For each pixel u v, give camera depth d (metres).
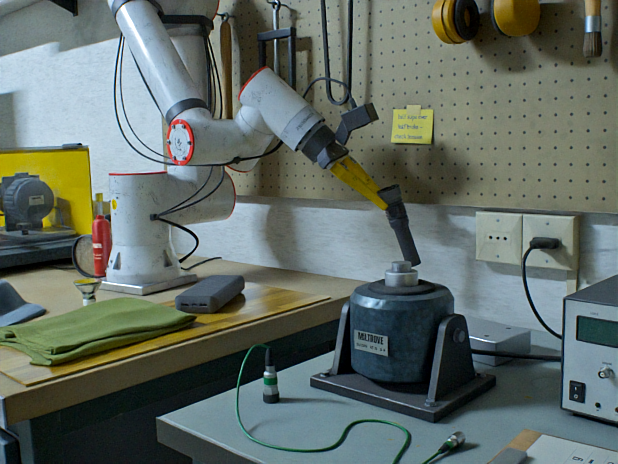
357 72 1.267
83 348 0.870
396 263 0.831
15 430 0.846
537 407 0.775
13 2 2.119
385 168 1.247
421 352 0.787
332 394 0.838
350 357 0.886
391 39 1.207
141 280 1.272
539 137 1.039
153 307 1.035
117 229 1.288
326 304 1.155
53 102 2.142
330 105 1.321
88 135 2.013
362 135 1.275
